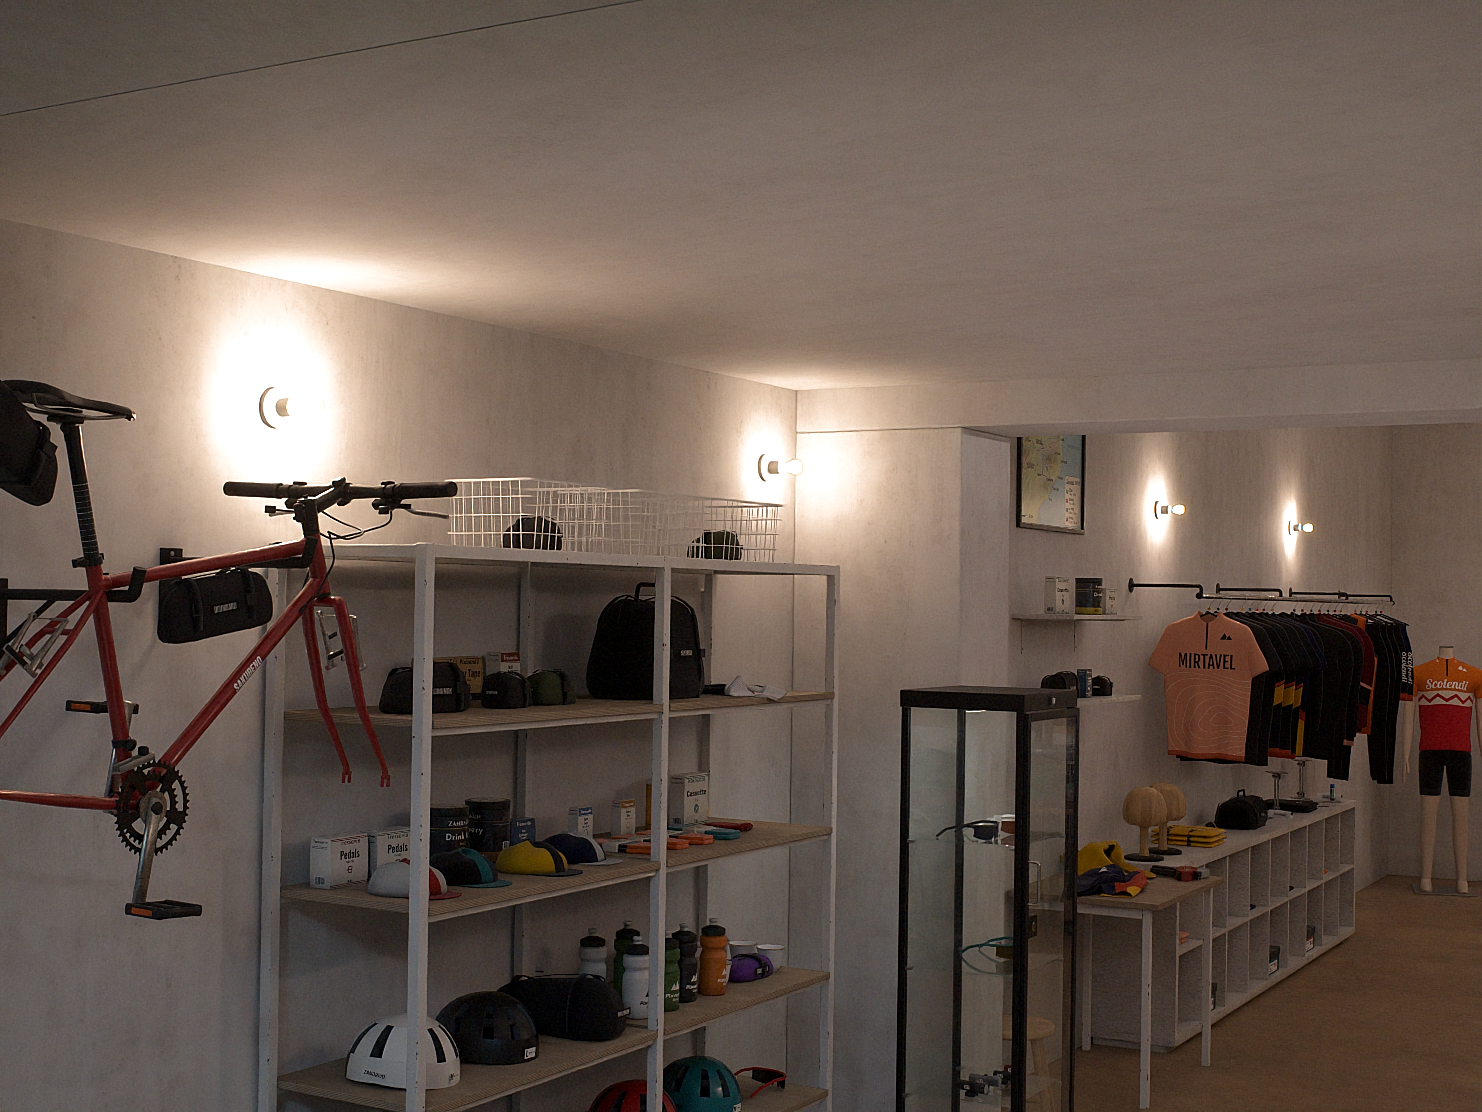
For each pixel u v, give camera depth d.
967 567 6.006
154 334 3.903
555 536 4.565
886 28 2.317
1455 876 13.403
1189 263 3.857
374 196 3.338
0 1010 3.574
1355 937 10.969
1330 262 3.815
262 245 3.820
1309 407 5.426
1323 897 10.284
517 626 4.972
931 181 3.153
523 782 4.938
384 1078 4.082
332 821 4.365
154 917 3.258
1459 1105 7.226
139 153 3.031
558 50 2.433
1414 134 2.780
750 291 4.299
